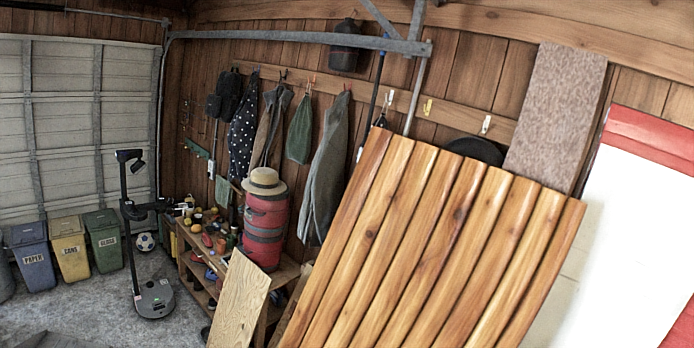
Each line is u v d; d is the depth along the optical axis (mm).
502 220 943
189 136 2866
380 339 1114
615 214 800
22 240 1679
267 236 1682
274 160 1885
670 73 633
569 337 878
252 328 1620
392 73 1361
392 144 1230
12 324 1467
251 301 1647
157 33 2498
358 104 1510
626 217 774
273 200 1614
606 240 818
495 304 901
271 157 1908
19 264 1660
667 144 683
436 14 1155
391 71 1362
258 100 2041
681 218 649
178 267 2558
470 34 1095
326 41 1291
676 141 661
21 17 1534
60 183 2219
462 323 946
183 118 2928
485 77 1089
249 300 1658
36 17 1623
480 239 973
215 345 1815
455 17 1105
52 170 2127
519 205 912
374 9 1117
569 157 857
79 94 2103
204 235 2173
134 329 1903
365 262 1219
